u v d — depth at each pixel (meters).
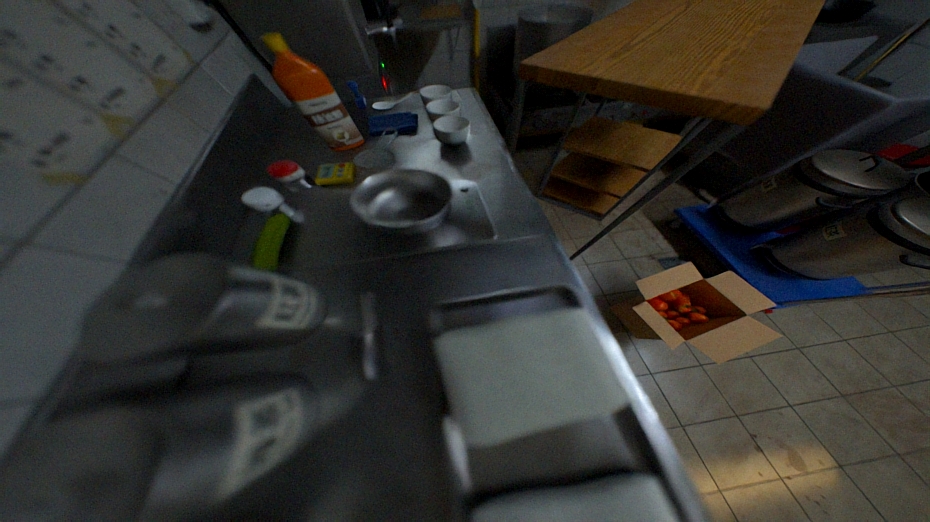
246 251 0.410
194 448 0.162
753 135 1.162
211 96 0.471
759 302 0.853
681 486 0.217
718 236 1.163
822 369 0.972
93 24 0.318
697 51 0.488
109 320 0.200
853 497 0.774
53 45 0.277
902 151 1.369
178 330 0.193
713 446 0.855
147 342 0.189
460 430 0.229
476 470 0.245
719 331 0.820
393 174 0.390
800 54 1.061
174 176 0.369
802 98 0.987
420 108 0.656
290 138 0.598
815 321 1.075
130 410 0.164
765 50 0.479
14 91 0.242
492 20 1.348
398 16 1.064
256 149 0.533
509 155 0.528
